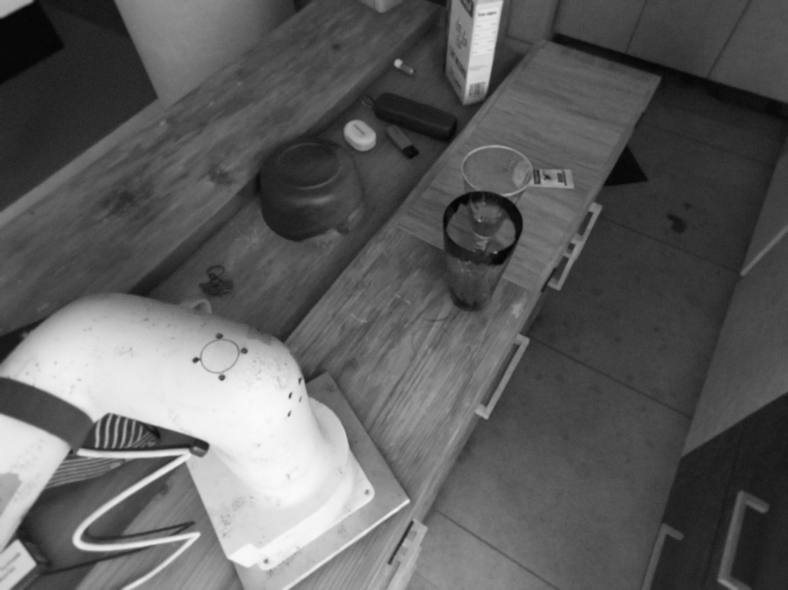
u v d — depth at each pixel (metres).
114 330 0.323
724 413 1.197
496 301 0.690
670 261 1.784
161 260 0.725
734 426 1.111
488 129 0.880
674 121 2.189
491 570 1.263
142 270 0.714
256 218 0.814
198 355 0.314
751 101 2.262
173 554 0.508
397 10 1.085
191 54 1.452
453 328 0.667
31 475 0.313
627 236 1.845
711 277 1.748
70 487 0.570
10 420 0.299
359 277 0.710
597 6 2.221
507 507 1.342
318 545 0.515
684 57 2.186
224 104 0.912
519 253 0.734
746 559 0.827
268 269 0.760
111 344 0.319
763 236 1.591
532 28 2.322
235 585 0.508
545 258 0.729
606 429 1.458
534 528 1.316
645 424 1.467
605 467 1.400
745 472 0.967
